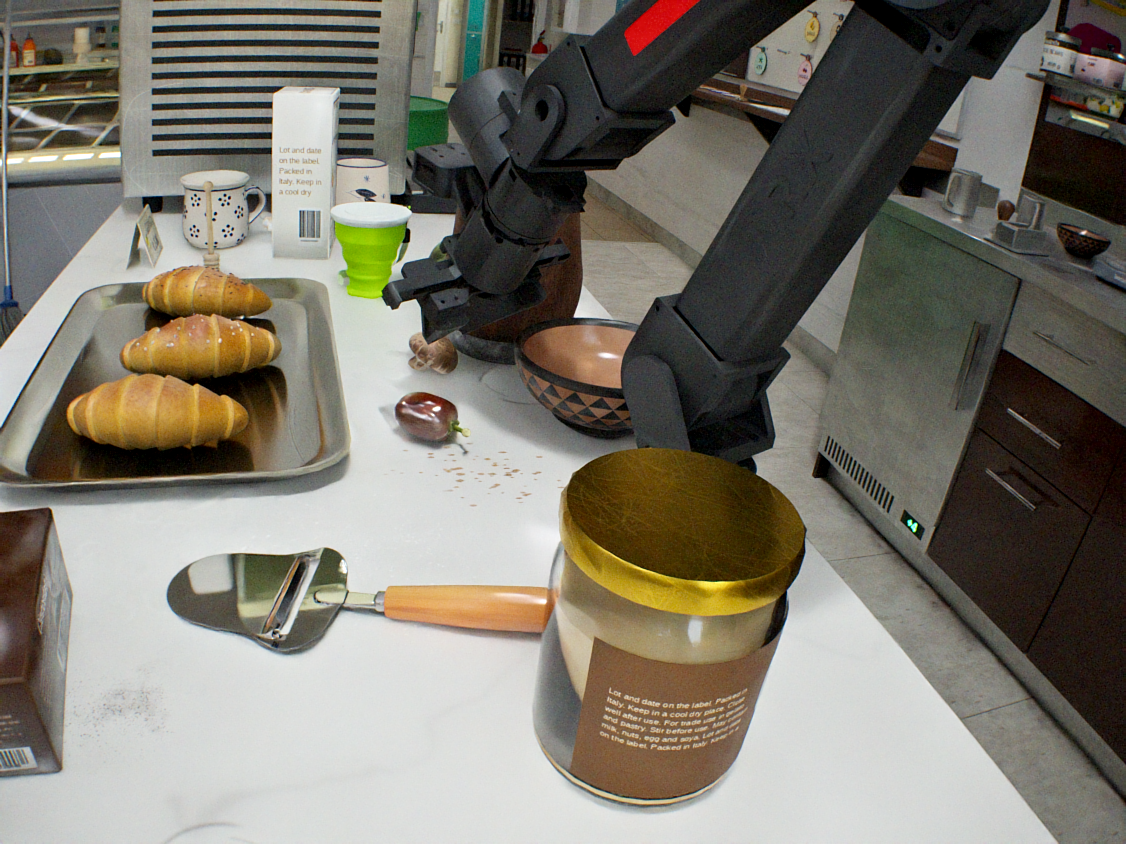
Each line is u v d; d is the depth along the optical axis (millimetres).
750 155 3855
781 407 2989
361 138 1137
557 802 342
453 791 341
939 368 1930
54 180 2623
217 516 498
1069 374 1551
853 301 2257
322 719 368
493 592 430
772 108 3325
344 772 342
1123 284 1528
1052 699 1648
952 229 1839
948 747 385
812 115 352
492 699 394
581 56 450
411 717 377
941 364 1922
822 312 3365
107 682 363
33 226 2682
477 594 429
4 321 2552
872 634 465
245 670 388
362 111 1119
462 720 379
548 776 355
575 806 341
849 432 2301
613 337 704
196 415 537
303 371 688
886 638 462
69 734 330
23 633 304
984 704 1680
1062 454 1576
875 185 362
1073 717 1583
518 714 387
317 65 1071
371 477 561
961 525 1883
